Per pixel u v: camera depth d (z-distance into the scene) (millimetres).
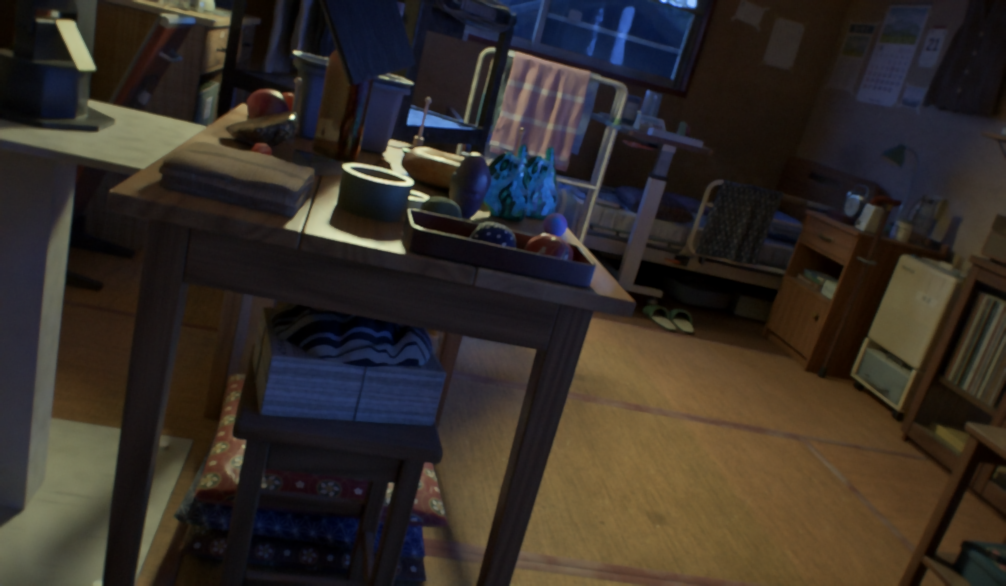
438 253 921
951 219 3407
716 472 2255
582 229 3352
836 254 3377
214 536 1387
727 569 1794
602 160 3267
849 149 4208
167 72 2575
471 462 1951
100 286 2339
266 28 4092
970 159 3364
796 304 3585
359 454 1068
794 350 3580
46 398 1375
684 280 4075
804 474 2399
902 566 2010
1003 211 3140
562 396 1034
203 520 1352
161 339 937
